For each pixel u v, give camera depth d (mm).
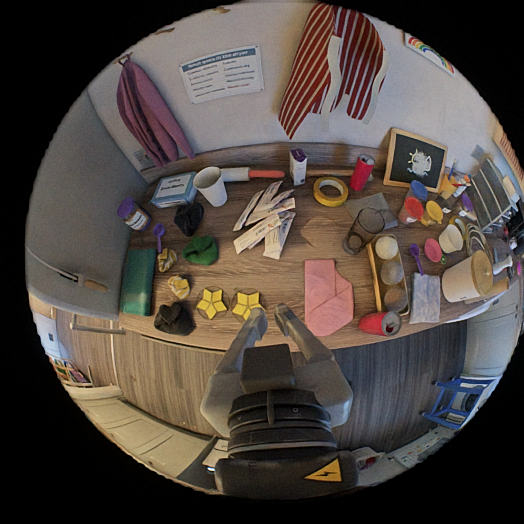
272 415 64
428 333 1138
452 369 936
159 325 418
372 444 772
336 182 553
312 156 581
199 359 1191
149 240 541
